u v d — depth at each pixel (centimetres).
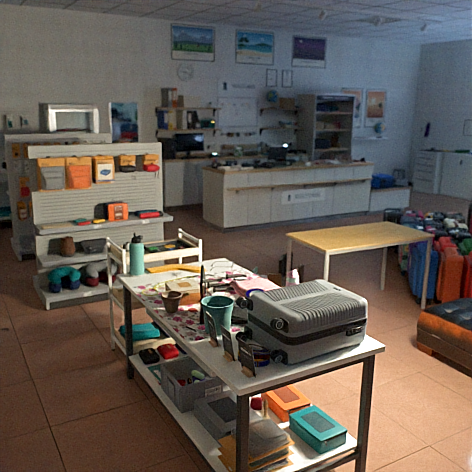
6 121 763.2
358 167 845.8
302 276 546.2
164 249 378.5
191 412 286.3
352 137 1042.6
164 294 281.2
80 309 470.2
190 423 276.5
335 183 823.6
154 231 533.7
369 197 872.9
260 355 221.6
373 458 278.0
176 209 901.4
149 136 888.8
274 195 773.4
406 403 329.7
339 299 239.6
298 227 792.7
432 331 384.8
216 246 681.8
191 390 284.3
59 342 405.7
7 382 347.3
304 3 696.7
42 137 617.0
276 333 226.1
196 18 844.1
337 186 831.9
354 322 236.6
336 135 1081.7
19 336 414.9
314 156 1075.2
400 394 339.8
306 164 796.0
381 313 471.1
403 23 864.6
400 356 391.1
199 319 270.5
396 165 1203.9
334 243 433.1
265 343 235.4
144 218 501.6
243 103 965.2
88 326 435.1
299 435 265.8
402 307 485.7
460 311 384.0
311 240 441.5
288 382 223.2
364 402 251.4
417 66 1169.6
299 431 265.4
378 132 1128.9
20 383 346.3
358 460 260.1
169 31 867.0
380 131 1124.7
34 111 788.8
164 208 889.6
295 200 794.3
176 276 336.7
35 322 441.4
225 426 259.7
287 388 296.9
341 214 857.8
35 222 472.3
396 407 325.2
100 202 498.7
